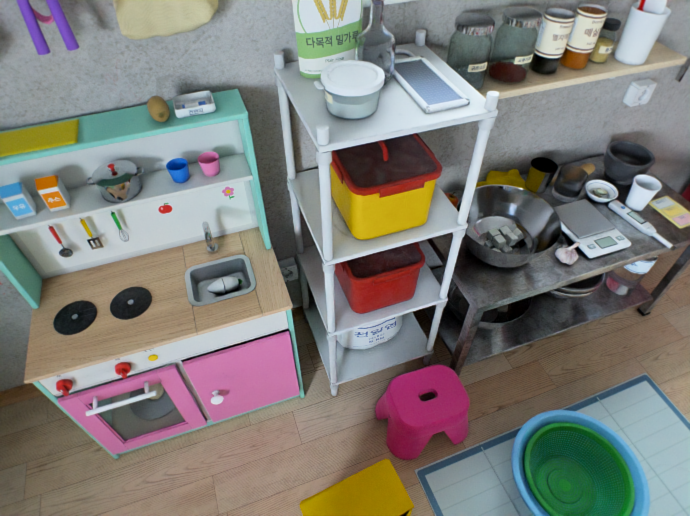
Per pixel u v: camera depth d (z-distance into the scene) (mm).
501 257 1180
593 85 1399
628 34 1162
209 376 1211
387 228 1049
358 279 1151
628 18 1155
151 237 1205
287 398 1497
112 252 1195
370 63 861
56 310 1112
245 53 978
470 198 1034
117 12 796
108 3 829
